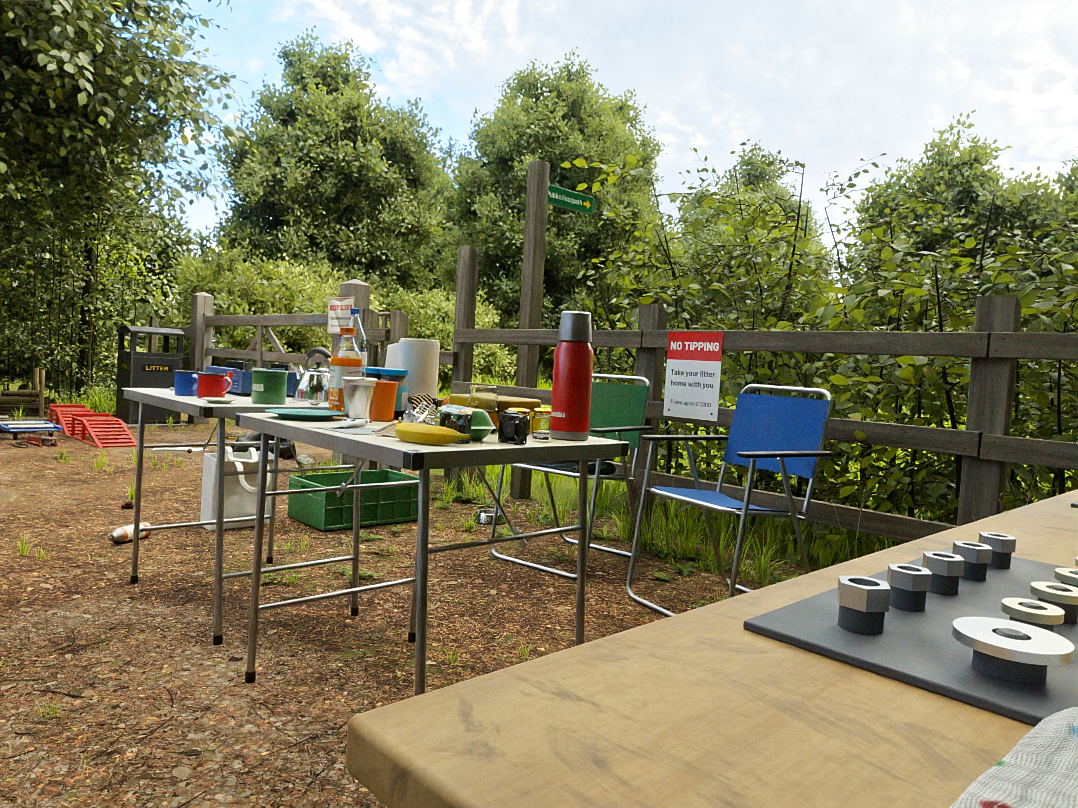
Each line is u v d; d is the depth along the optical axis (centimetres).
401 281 1884.7
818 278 2033.2
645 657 28.1
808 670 27.7
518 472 481.2
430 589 281.7
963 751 22.2
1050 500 76.0
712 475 412.1
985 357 260.3
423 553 142.8
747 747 21.7
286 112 1827.9
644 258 510.8
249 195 1719.3
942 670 27.4
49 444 590.1
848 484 361.0
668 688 25.4
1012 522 61.8
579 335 168.4
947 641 30.6
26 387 1002.8
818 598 35.6
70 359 915.2
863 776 20.5
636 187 2469.0
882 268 474.6
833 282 402.3
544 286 2219.3
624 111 2779.5
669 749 21.3
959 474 318.3
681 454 466.9
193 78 735.6
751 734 22.5
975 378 265.6
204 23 845.4
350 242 1733.1
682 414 351.5
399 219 1751.9
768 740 22.2
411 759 20.0
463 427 150.3
